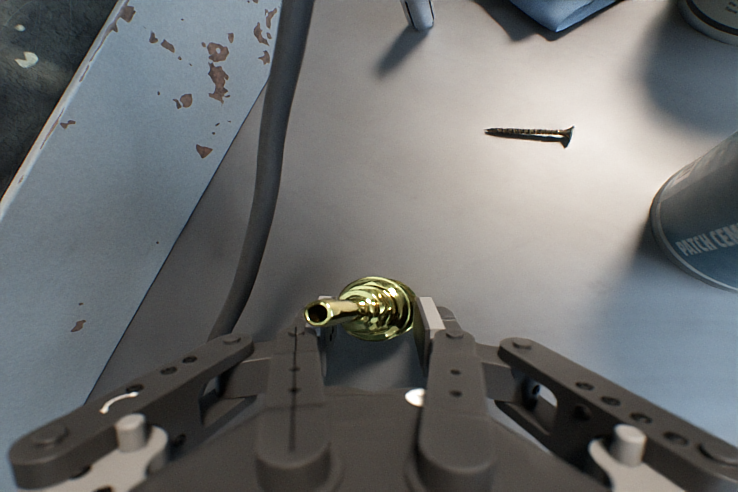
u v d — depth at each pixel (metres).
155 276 0.235
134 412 0.081
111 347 0.230
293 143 0.224
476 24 0.201
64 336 0.201
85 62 0.156
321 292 0.198
